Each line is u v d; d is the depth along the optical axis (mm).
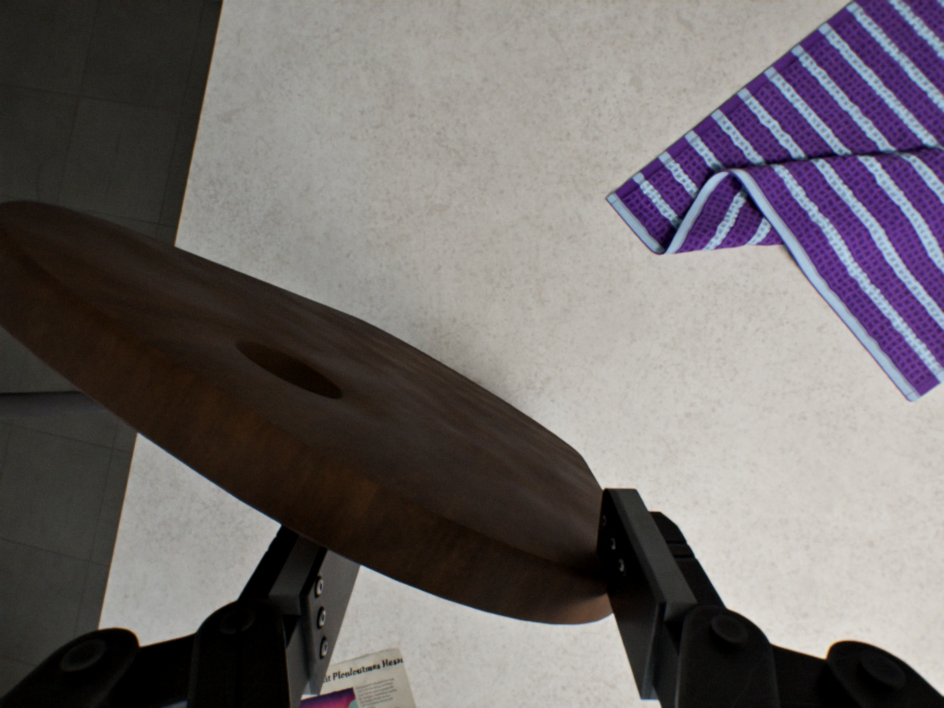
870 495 444
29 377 1488
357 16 502
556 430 472
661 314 466
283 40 509
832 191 440
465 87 490
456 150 489
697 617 79
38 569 1469
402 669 480
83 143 1491
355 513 83
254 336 135
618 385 468
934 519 438
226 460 82
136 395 84
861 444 446
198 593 503
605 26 478
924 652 436
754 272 458
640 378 466
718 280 461
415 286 489
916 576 438
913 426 442
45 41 1513
